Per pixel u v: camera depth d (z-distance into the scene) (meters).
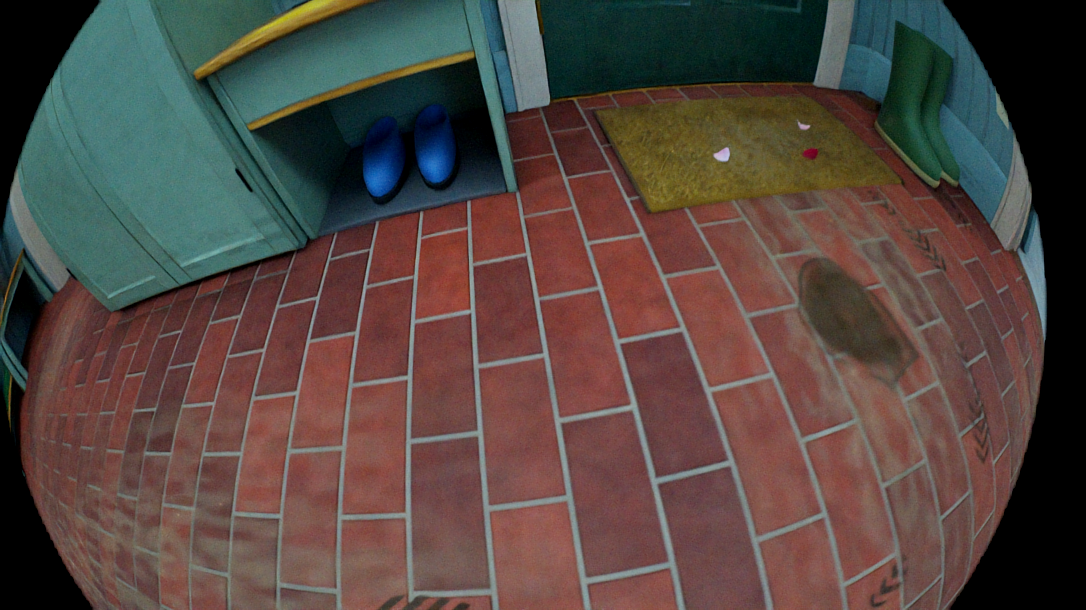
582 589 0.377
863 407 0.424
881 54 0.782
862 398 0.432
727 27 0.843
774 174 0.710
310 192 0.803
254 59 0.486
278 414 0.566
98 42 0.279
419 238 0.759
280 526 0.458
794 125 0.812
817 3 0.735
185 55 0.427
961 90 0.480
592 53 0.912
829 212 0.639
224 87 0.507
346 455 0.512
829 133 0.782
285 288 0.741
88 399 0.663
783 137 0.784
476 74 0.914
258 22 0.628
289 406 0.573
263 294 0.744
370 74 0.557
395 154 0.831
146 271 0.752
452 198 0.795
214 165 0.581
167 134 0.508
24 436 0.627
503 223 0.741
